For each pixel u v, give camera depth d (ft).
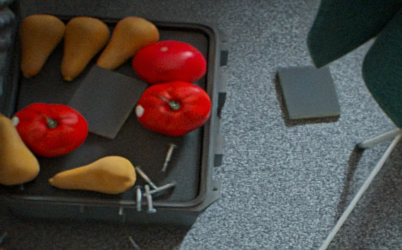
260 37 5.486
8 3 4.699
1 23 4.511
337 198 5.102
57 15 4.913
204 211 5.002
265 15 5.553
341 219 4.610
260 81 5.363
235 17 5.529
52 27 4.704
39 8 5.437
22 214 4.777
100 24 4.737
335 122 5.295
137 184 4.601
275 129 5.243
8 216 4.895
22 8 5.427
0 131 4.340
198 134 4.743
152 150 4.684
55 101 4.750
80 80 4.812
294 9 5.589
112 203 4.496
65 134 4.451
